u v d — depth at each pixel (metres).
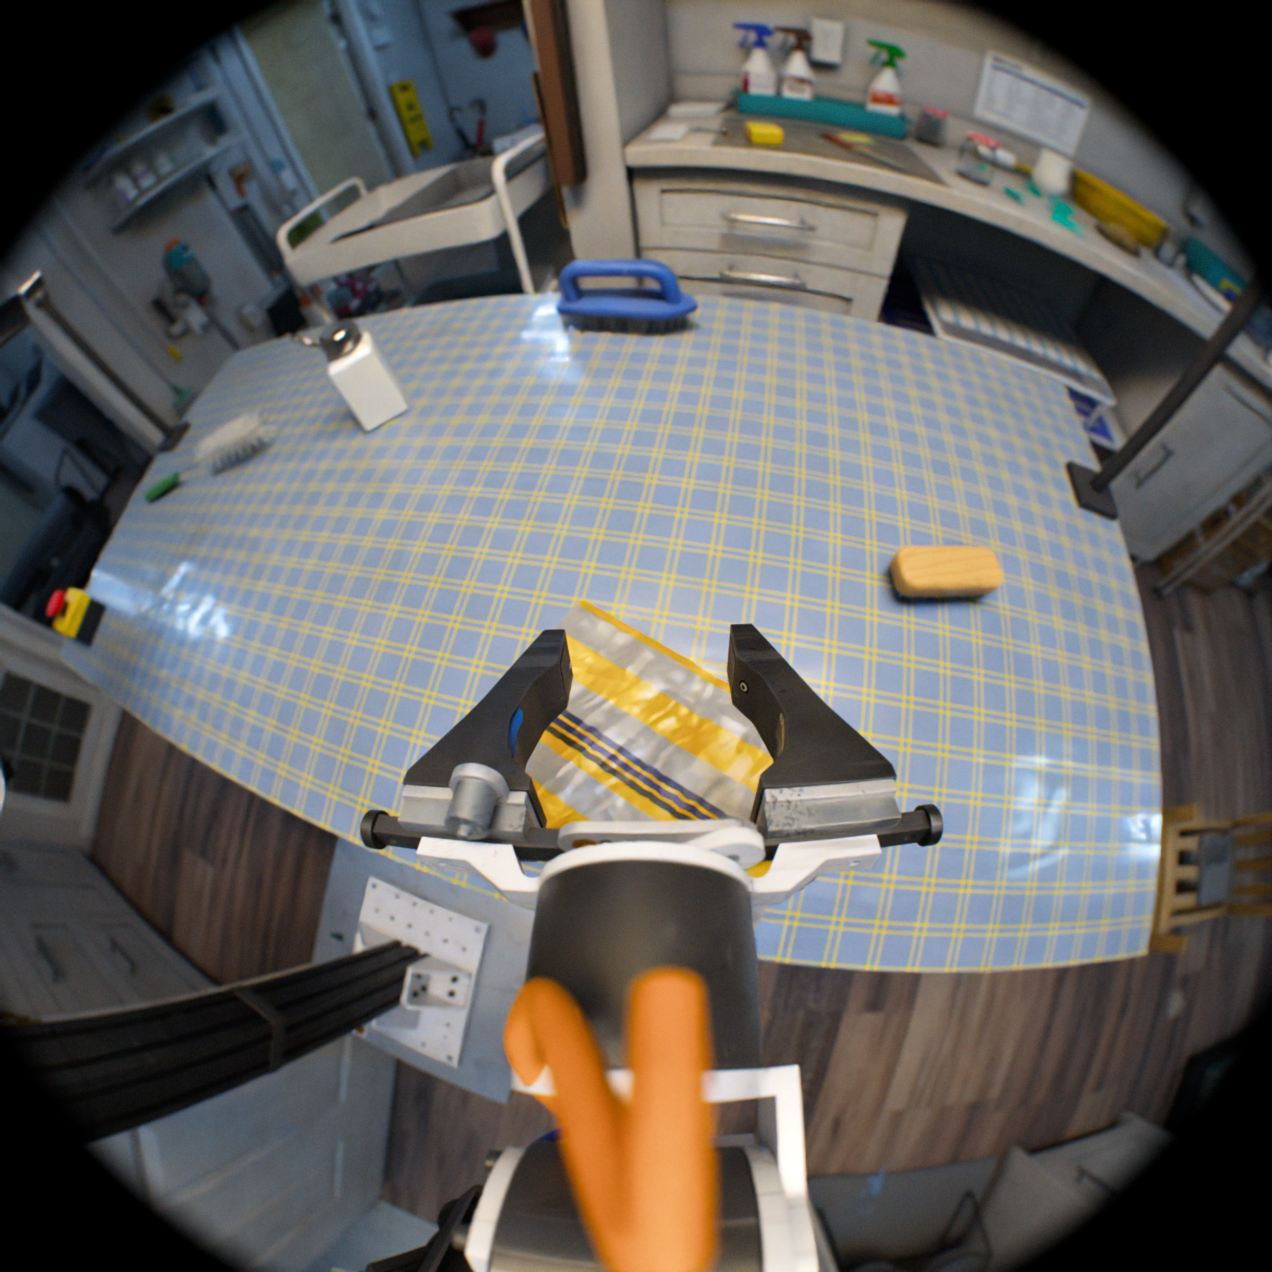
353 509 0.422
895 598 0.331
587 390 0.444
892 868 0.267
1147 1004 0.619
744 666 0.170
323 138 1.640
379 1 0.874
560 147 0.506
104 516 1.629
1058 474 0.363
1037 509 0.350
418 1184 0.698
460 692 0.341
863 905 0.261
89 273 0.672
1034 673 0.299
